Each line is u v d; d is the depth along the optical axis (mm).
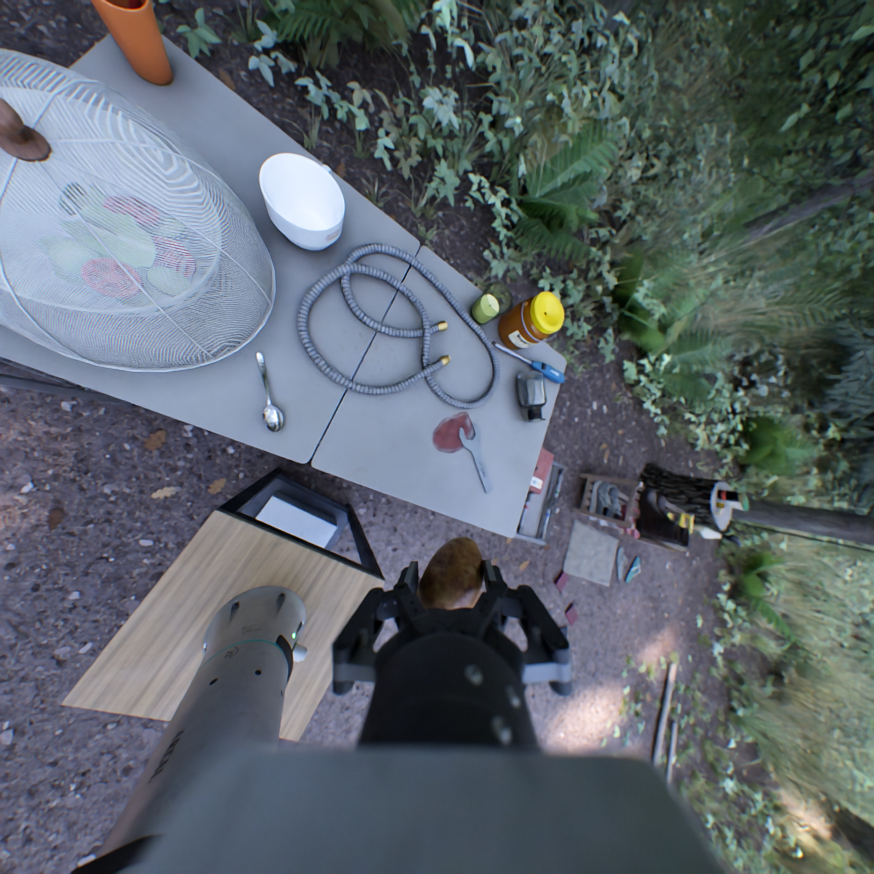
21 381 586
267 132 457
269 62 1035
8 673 795
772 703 2873
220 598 462
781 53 4517
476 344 629
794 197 3569
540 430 707
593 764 51
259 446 429
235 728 271
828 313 2599
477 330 616
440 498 566
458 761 52
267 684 332
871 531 1625
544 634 148
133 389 368
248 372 427
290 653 409
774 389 3417
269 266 445
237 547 476
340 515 1093
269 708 311
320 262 484
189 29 1012
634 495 1594
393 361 536
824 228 1457
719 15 3022
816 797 3178
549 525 1770
